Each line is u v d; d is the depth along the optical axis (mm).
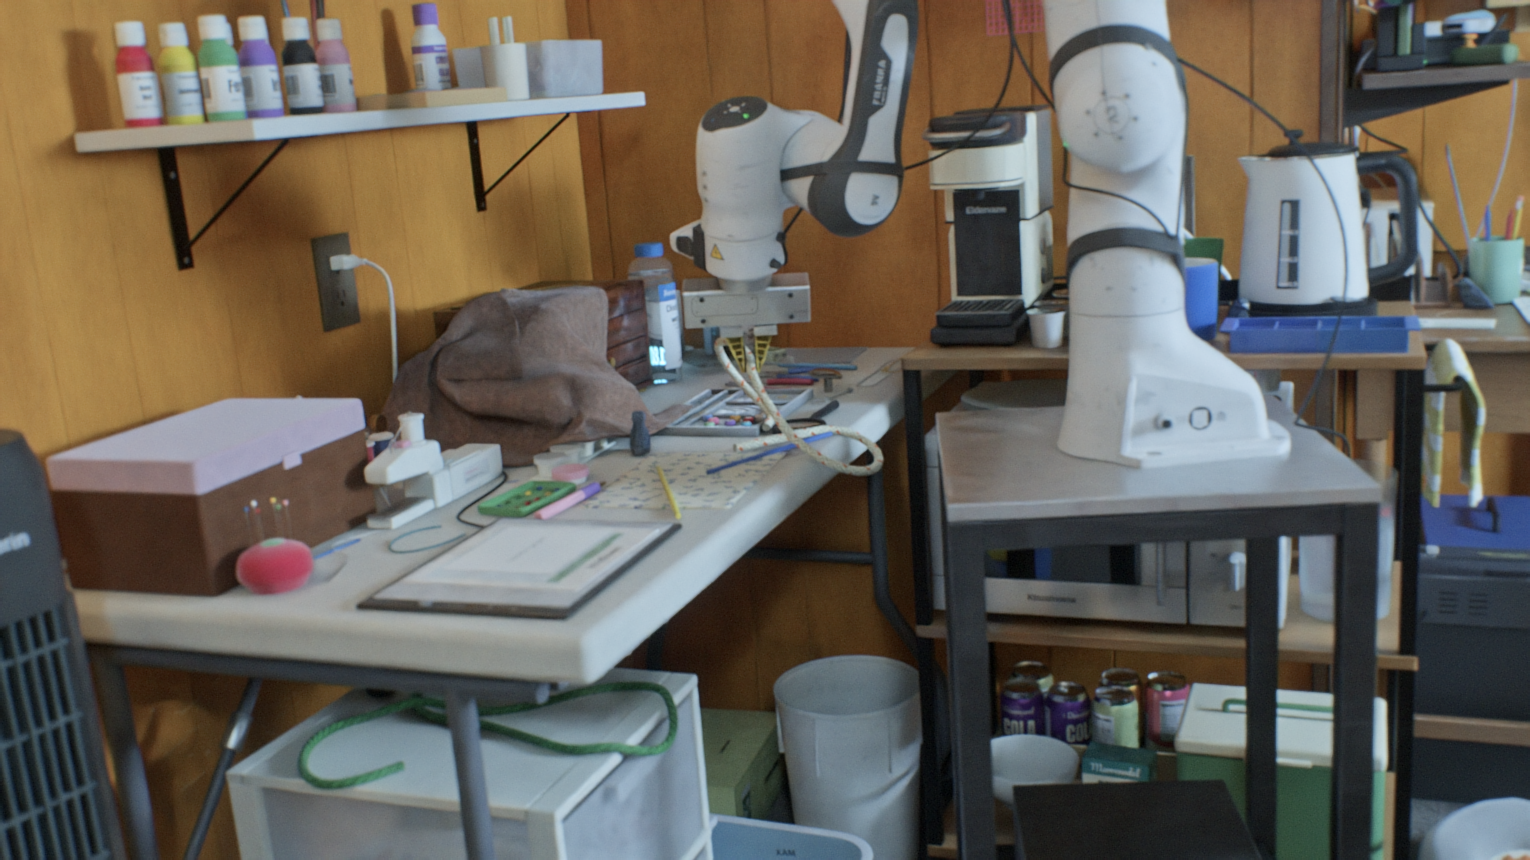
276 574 1287
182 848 1586
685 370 2200
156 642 1297
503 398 1701
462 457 1584
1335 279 1818
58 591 1125
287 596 1291
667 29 2287
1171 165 1433
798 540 2423
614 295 1966
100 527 1326
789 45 2224
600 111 2361
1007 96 2127
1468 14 2592
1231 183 2047
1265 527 1311
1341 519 1304
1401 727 1744
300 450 1406
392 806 1941
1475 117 2745
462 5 2065
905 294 2254
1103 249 1403
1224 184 2051
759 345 1662
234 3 1641
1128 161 1321
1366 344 1666
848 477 2363
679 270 2380
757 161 1503
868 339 2294
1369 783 1359
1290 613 1880
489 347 1745
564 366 1778
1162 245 1389
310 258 1769
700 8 2259
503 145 2172
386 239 1909
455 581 1271
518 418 1704
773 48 2234
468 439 1753
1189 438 1427
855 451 1756
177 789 1578
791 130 1539
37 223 1397
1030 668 2266
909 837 2161
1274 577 1678
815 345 2328
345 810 1848
